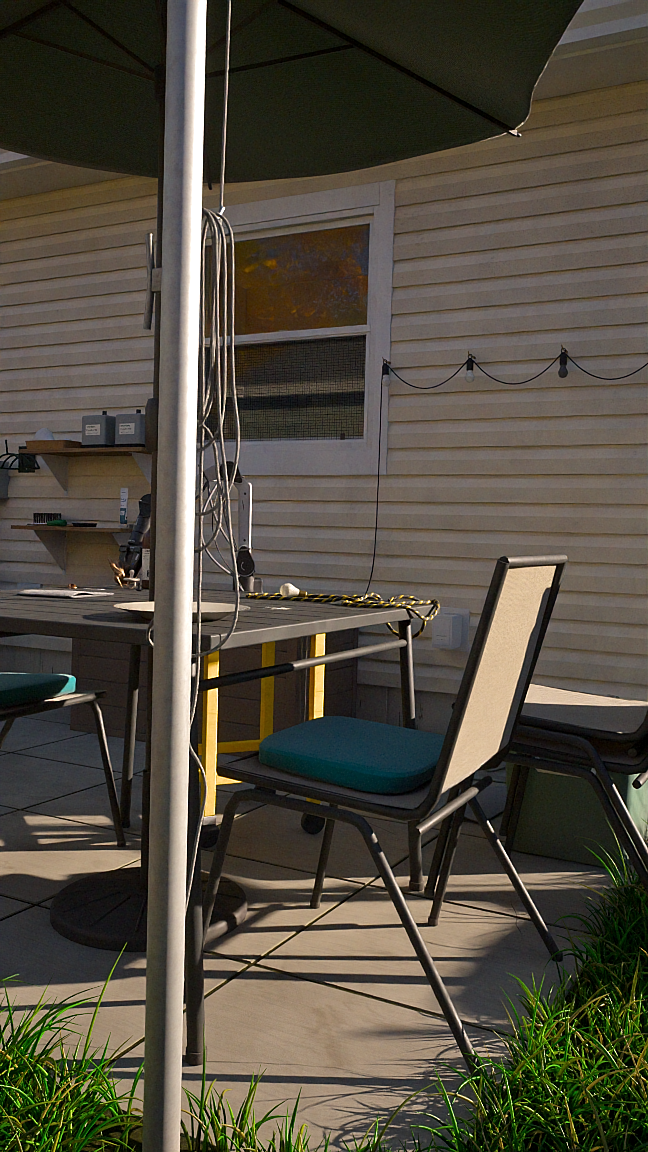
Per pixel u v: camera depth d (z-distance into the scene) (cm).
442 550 411.7
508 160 395.4
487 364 402.3
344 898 240.6
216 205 462.7
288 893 242.5
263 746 188.7
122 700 414.0
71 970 197.5
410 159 416.0
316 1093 156.6
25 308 522.7
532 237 391.3
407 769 179.2
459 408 407.1
